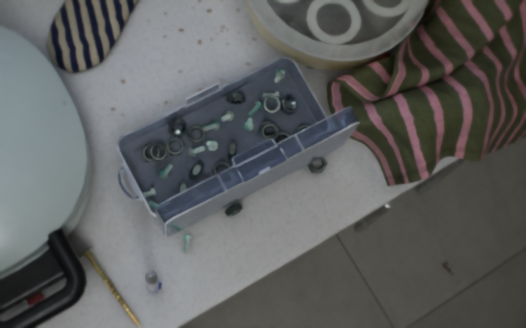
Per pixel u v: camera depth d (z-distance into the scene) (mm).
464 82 874
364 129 881
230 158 893
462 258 1801
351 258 1781
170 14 935
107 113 906
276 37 873
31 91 800
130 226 883
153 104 912
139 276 874
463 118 858
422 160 855
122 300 860
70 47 909
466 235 1812
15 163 782
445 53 910
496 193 1837
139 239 881
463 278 1792
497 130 901
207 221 891
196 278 878
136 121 907
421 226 1808
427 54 917
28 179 781
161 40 928
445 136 864
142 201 890
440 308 1774
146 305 868
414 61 902
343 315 1755
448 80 889
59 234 795
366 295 1767
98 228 880
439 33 924
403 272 1784
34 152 787
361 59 876
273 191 904
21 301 815
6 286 815
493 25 911
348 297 1763
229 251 887
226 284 879
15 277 817
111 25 918
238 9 943
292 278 1762
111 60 919
